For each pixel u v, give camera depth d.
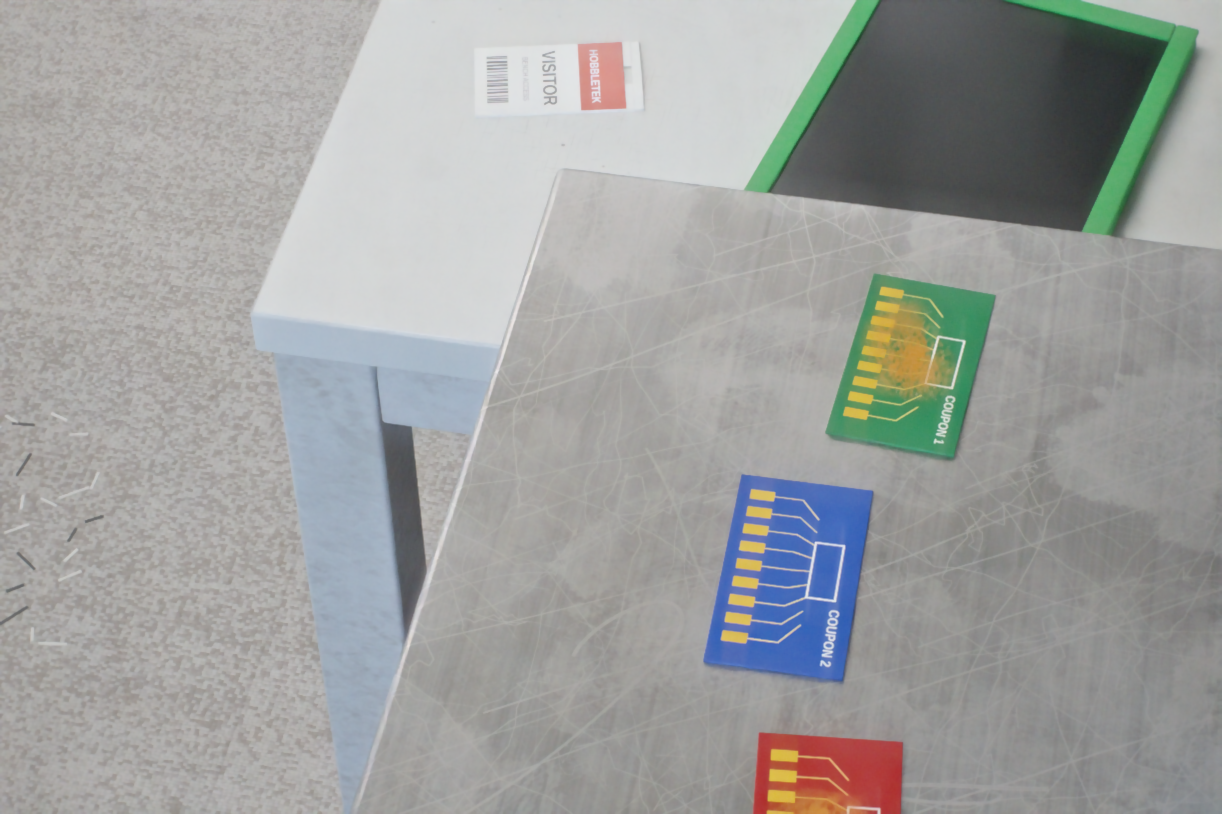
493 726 0.965
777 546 1.017
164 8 2.680
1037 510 1.029
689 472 1.045
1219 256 1.121
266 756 2.065
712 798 0.942
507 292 1.314
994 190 1.340
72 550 2.207
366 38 1.446
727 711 0.968
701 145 1.384
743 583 1.005
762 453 1.051
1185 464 1.044
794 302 1.107
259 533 2.216
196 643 2.140
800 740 0.957
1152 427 1.057
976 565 1.011
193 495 2.245
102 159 2.530
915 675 0.977
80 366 2.348
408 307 1.308
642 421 1.064
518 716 0.968
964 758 0.952
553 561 1.016
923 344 1.087
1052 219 1.325
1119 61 1.405
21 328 2.381
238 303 2.397
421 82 1.421
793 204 1.147
